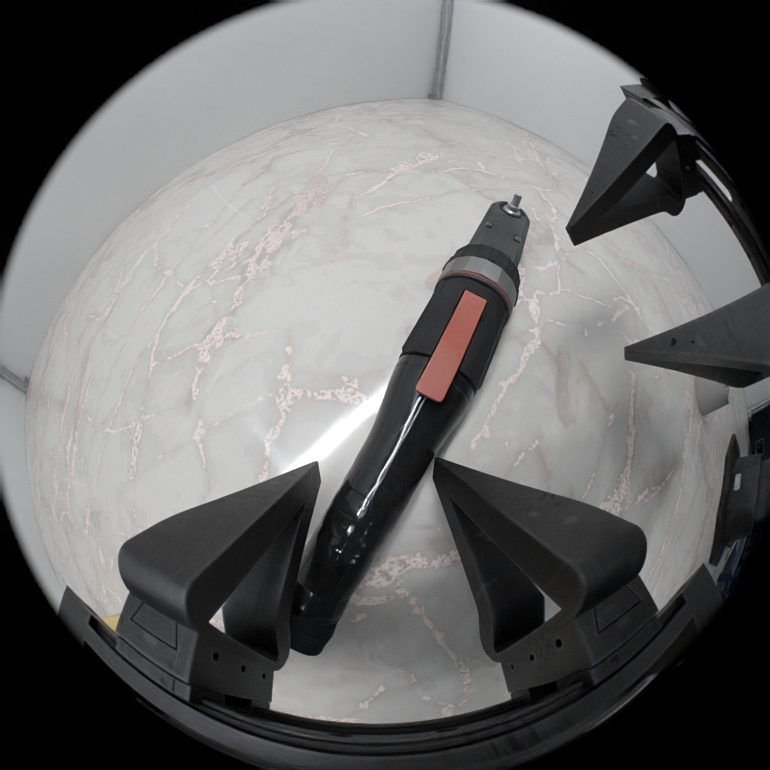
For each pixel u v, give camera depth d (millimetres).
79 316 139
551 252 157
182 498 98
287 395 118
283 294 135
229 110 187
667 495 99
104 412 108
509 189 186
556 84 148
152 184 203
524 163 222
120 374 118
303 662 73
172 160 197
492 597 51
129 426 107
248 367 121
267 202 168
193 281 141
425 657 77
